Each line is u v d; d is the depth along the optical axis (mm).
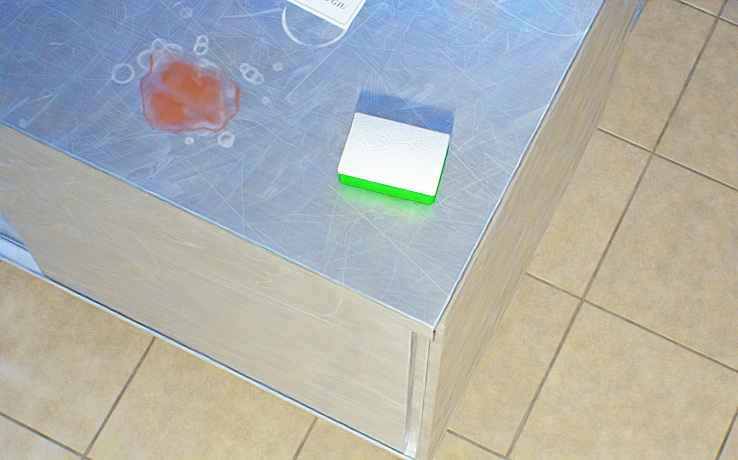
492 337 2336
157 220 1638
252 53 1508
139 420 2286
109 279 2010
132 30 1518
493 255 1620
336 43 1513
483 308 1806
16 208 1905
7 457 2264
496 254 1648
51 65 1503
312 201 1446
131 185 1456
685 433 2278
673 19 2553
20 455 2265
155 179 1455
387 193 1442
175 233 1650
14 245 2213
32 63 1504
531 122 1479
